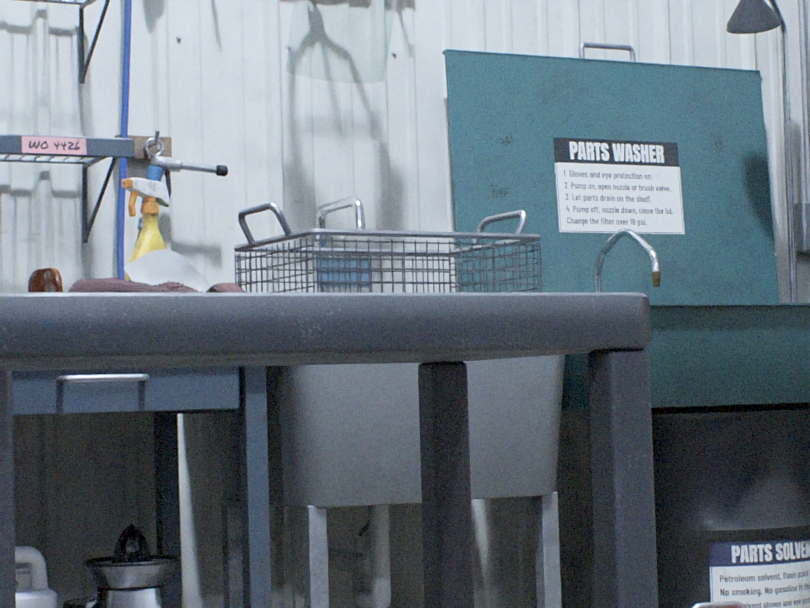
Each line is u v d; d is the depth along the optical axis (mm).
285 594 3727
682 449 3525
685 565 3515
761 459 3516
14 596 2472
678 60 4267
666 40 4232
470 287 3852
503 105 3948
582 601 4064
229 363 1687
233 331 1395
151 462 3634
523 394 3292
